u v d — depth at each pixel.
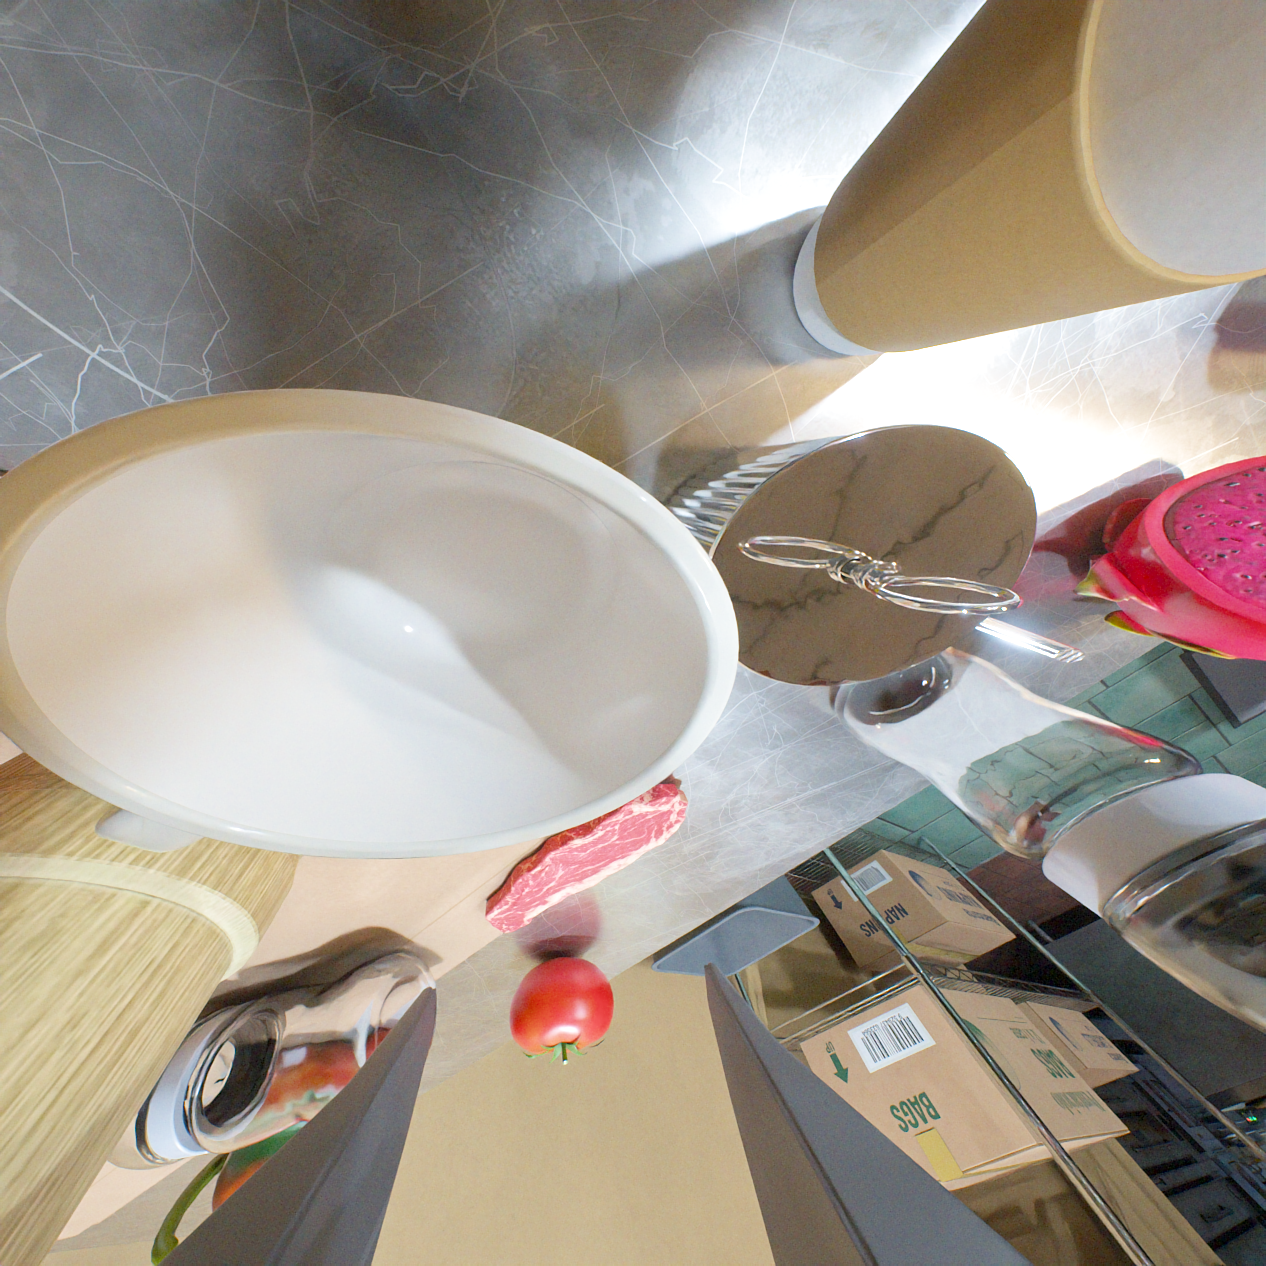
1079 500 0.156
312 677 0.091
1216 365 0.138
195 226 0.087
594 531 0.121
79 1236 0.377
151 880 0.087
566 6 0.081
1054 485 0.151
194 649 0.068
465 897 0.213
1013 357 0.127
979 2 0.089
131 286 0.090
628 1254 0.639
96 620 0.052
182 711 0.063
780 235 0.103
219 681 0.071
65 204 0.083
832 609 0.104
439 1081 0.333
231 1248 0.056
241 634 0.078
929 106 0.061
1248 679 1.784
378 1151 0.077
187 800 0.057
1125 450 0.149
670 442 0.123
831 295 0.093
